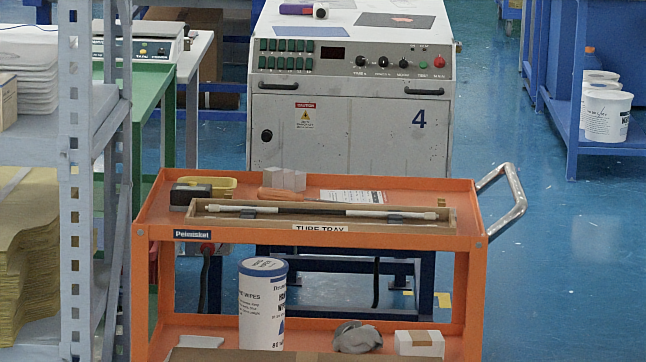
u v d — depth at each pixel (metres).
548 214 6.734
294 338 3.716
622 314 5.549
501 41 10.774
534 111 8.680
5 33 3.713
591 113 7.265
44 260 3.476
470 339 3.290
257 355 3.407
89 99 3.212
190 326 3.772
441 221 3.416
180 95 8.457
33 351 3.347
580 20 7.099
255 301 3.569
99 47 5.129
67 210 3.267
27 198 3.660
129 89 3.774
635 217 6.730
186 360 3.367
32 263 3.456
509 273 5.950
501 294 5.716
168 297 3.768
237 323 3.774
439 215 3.418
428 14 5.372
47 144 3.238
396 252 4.971
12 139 3.237
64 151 3.232
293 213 3.397
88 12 3.166
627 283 5.879
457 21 11.525
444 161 4.822
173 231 3.253
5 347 3.322
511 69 9.823
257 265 3.586
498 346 5.212
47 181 3.804
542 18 8.507
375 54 4.815
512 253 6.191
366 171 4.836
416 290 5.257
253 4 7.251
